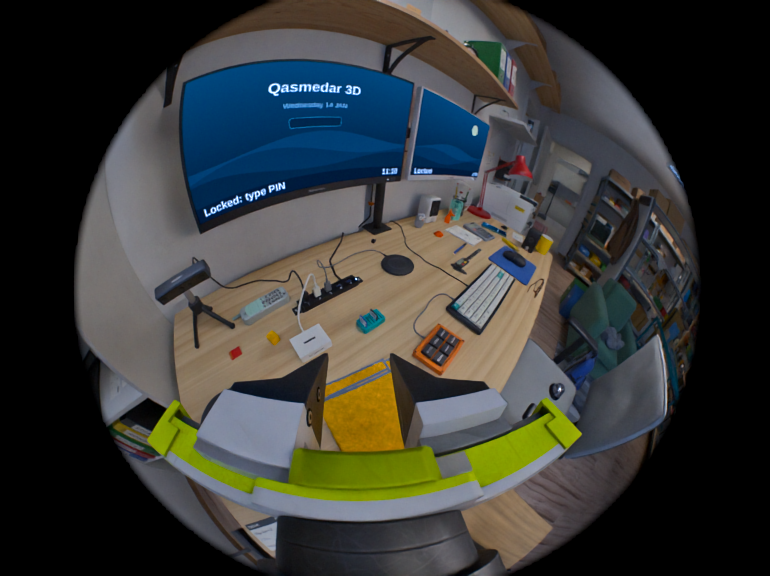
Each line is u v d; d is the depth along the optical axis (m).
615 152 0.849
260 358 0.324
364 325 0.399
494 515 0.129
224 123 0.153
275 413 0.051
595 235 1.747
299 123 0.251
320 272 0.528
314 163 0.334
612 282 0.875
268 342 0.354
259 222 0.453
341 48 0.210
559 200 4.548
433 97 0.369
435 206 0.792
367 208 0.707
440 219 0.900
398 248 0.656
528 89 0.742
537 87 0.734
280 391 0.064
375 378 0.325
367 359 0.362
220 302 0.402
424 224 0.828
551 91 0.642
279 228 0.512
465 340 0.414
